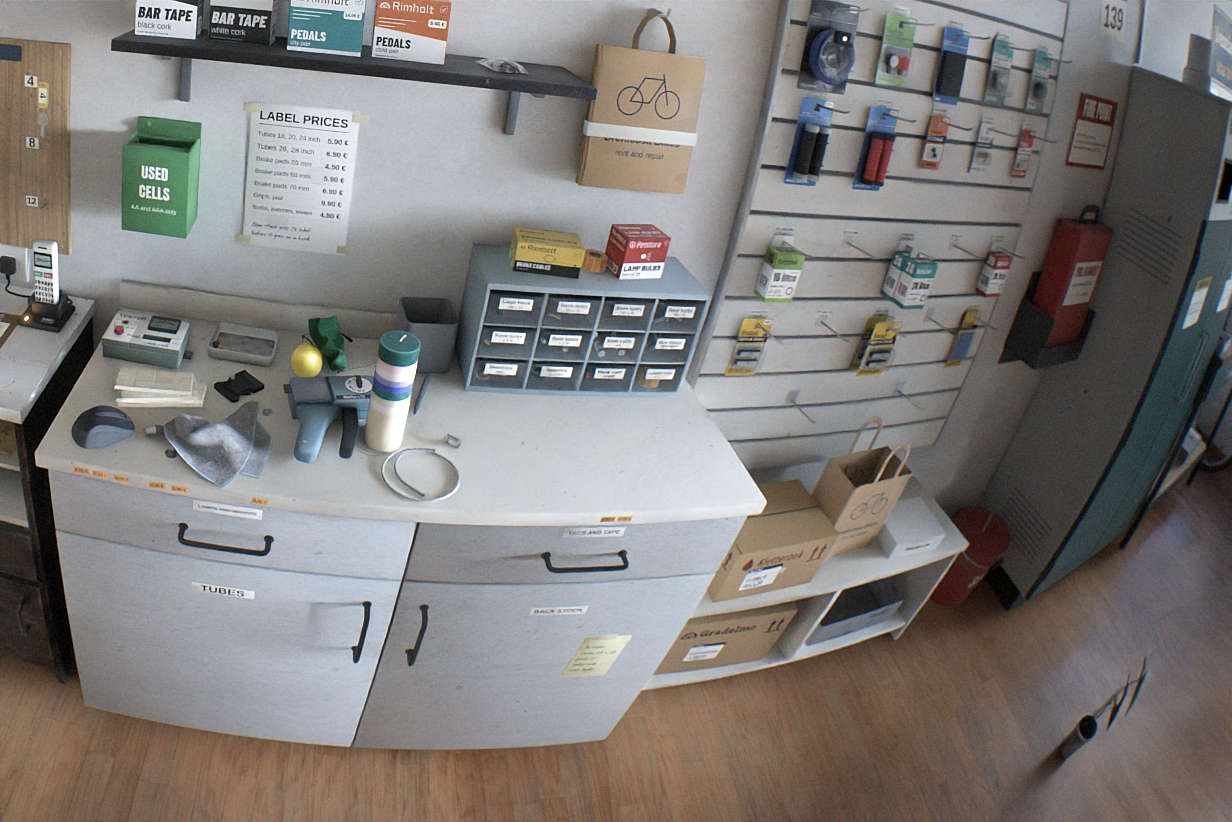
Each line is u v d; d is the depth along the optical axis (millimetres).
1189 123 796
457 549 978
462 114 1320
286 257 1416
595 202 1335
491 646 1032
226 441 1032
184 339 1295
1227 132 609
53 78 1359
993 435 1384
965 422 1380
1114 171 1144
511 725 1096
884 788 698
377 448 1072
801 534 1140
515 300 1194
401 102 1326
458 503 957
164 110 1370
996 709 701
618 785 1025
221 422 1102
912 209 1239
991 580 1203
